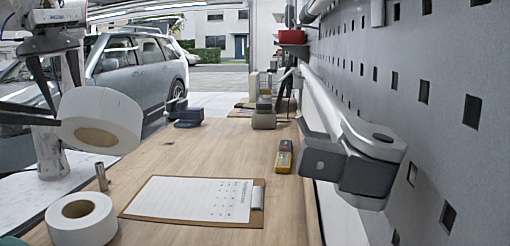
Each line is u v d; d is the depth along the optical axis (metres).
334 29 0.359
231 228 0.550
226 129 1.230
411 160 0.122
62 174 0.861
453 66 0.084
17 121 0.279
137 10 6.840
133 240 0.486
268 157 0.924
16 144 1.640
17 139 1.643
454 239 0.076
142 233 0.512
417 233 0.106
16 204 0.652
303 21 0.497
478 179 0.068
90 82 2.451
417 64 0.115
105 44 2.805
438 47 0.094
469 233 0.068
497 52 0.059
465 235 0.070
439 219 0.089
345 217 0.321
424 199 0.104
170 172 0.799
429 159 0.103
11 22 0.434
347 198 0.107
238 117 1.564
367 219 0.186
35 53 0.370
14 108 0.349
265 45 7.278
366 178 0.100
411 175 0.149
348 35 0.267
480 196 0.066
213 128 1.243
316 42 0.590
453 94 0.085
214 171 0.815
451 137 0.086
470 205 0.070
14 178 0.808
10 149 1.613
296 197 0.674
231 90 8.251
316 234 0.452
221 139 1.098
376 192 0.102
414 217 0.112
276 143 1.057
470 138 0.074
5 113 0.265
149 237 0.502
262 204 0.635
